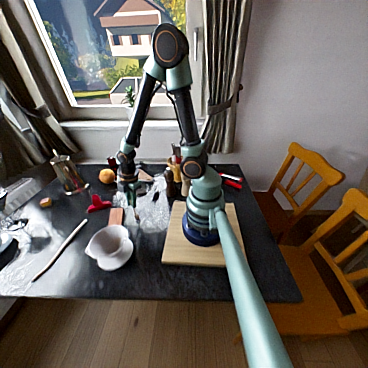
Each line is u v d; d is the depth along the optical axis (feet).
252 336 0.335
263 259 1.717
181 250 1.754
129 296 1.451
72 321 3.160
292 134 3.705
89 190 2.768
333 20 2.532
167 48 0.893
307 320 2.013
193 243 1.801
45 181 3.981
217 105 2.951
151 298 1.438
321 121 3.508
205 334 2.977
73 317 3.211
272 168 4.304
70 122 3.836
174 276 1.587
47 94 3.686
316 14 2.495
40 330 3.056
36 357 2.766
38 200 2.568
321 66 2.902
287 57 2.832
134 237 1.968
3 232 2.058
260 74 2.997
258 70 2.959
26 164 3.321
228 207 2.294
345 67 2.903
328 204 5.116
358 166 4.207
